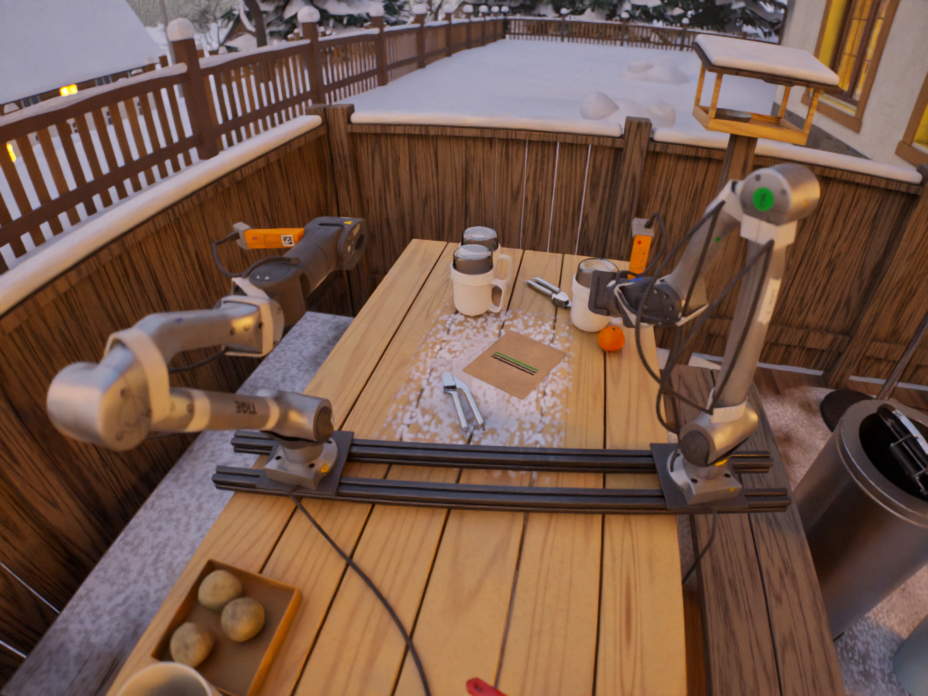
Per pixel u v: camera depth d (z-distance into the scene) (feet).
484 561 2.212
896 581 2.983
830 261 5.715
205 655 1.725
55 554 3.148
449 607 2.033
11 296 2.568
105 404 1.133
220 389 5.113
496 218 6.597
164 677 1.397
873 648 3.656
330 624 1.963
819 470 3.416
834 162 4.889
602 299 2.869
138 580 3.013
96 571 3.033
